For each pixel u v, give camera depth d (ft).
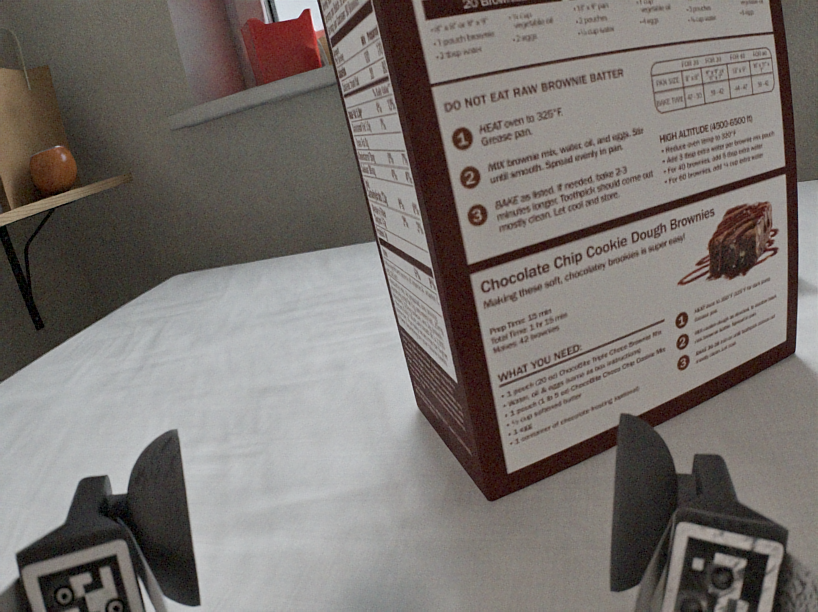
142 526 0.335
